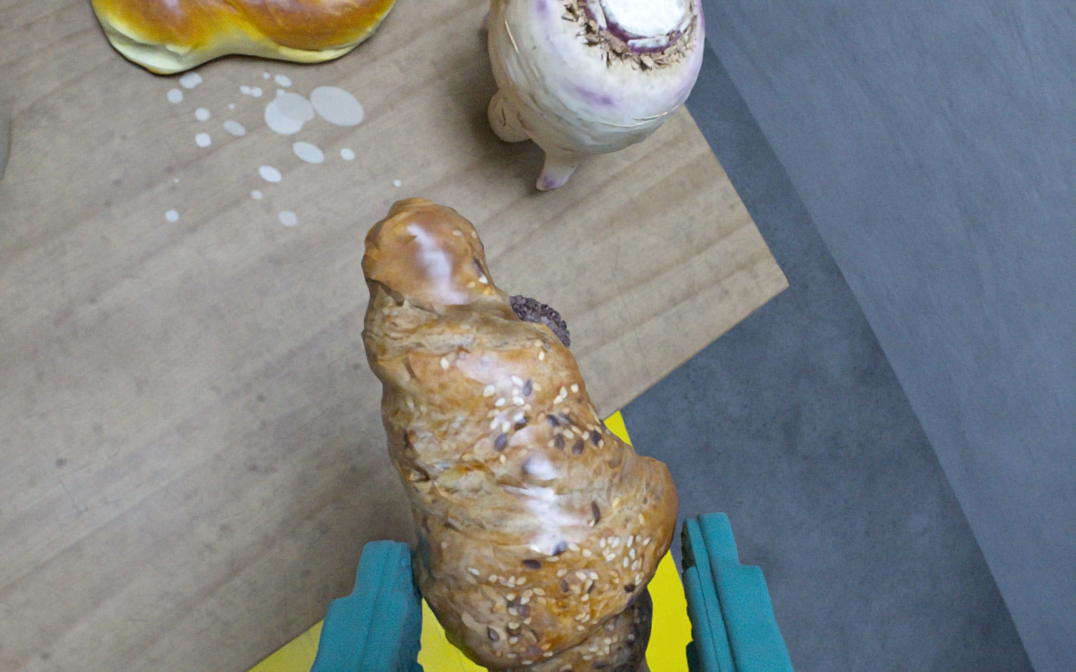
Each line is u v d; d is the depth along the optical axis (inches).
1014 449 58.26
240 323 16.13
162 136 15.88
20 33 15.04
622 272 18.87
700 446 58.60
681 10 12.93
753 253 20.06
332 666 7.07
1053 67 41.04
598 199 18.83
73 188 15.24
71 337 15.05
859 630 61.99
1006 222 49.15
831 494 61.97
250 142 16.45
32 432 14.67
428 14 17.89
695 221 19.60
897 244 57.75
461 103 17.97
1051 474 56.31
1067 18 38.80
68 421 14.92
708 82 61.41
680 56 13.29
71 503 14.81
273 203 16.51
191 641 15.31
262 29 15.34
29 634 14.31
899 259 58.34
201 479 15.65
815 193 61.69
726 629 7.03
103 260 15.35
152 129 15.82
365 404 16.80
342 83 17.15
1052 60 40.86
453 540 7.87
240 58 16.49
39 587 14.46
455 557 7.87
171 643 15.18
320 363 16.58
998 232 50.06
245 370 16.09
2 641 14.13
